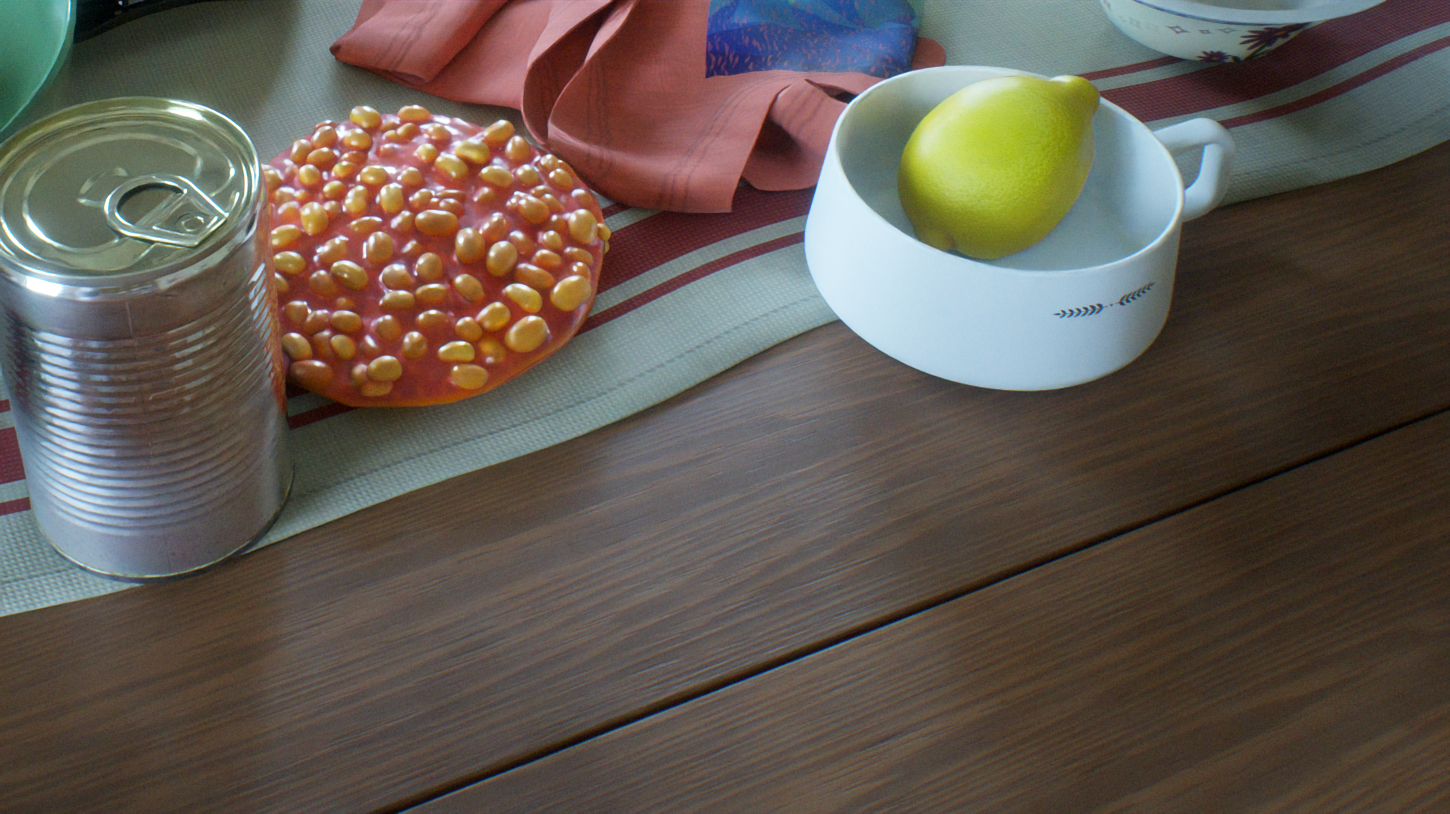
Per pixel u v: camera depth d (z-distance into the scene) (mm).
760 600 461
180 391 432
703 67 635
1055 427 508
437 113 639
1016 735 427
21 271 412
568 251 544
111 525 457
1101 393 519
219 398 441
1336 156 604
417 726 433
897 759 422
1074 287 495
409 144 588
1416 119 620
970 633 451
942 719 431
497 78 646
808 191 596
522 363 515
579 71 617
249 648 453
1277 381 521
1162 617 453
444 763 425
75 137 458
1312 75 643
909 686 439
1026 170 529
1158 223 546
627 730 431
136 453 440
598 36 633
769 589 464
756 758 423
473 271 538
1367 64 647
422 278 535
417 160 581
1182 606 456
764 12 651
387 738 431
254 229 429
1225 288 554
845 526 481
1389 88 635
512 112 639
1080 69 650
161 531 458
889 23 657
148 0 665
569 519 485
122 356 420
